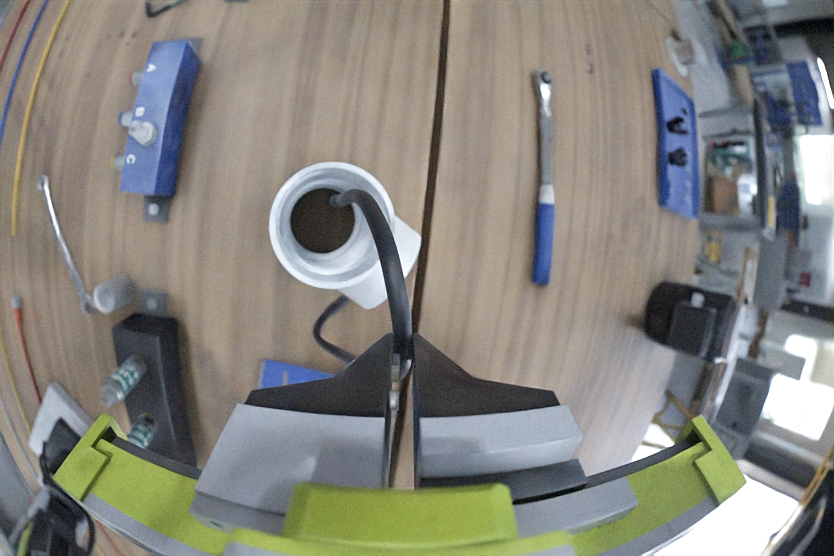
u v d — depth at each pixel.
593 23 0.409
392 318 0.115
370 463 0.056
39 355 0.233
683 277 0.543
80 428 0.239
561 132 0.399
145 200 0.270
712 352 0.335
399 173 0.344
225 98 0.287
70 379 0.251
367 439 0.062
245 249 0.309
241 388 0.318
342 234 0.334
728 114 1.126
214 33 0.273
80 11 0.205
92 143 0.246
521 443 0.058
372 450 0.059
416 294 0.382
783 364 2.732
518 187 0.385
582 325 0.444
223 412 0.314
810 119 2.133
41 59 0.195
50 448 0.206
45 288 0.237
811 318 2.262
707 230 1.832
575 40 0.398
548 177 0.376
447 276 0.370
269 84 0.298
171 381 0.265
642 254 0.477
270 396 0.076
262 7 0.283
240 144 0.297
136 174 0.228
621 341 0.483
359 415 0.072
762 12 2.260
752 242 1.702
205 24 0.268
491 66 0.362
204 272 0.299
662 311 0.452
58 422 0.217
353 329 0.347
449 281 0.371
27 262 0.225
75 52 0.217
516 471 0.059
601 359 0.471
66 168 0.237
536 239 0.389
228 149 0.294
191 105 0.278
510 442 0.058
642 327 0.502
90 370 0.262
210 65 0.277
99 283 0.263
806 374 2.090
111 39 0.233
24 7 0.148
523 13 0.369
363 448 0.059
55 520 0.101
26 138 0.207
